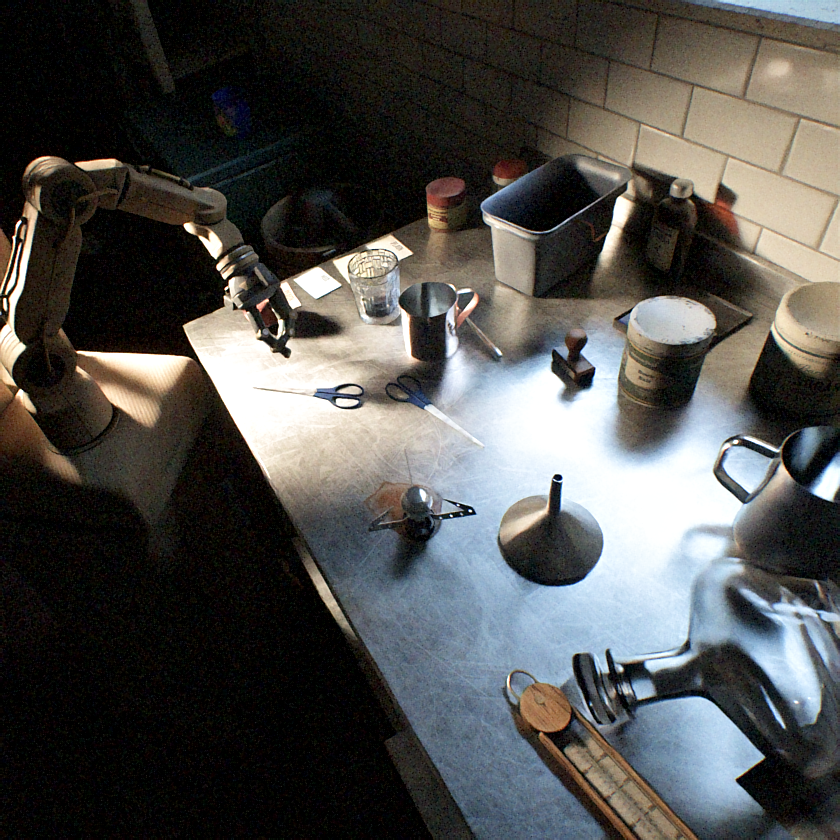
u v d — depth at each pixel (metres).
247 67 2.217
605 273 1.035
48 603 1.351
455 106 1.410
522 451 0.832
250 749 1.493
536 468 0.810
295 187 1.690
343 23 1.701
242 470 2.079
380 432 0.902
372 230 1.517
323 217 1.543
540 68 1.132
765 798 0.541
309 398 0.976
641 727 0.595
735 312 0.918
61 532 1.034
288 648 1.395
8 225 3.693
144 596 1.151
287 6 1.972
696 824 0.539
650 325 0.784
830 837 0.516
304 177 1.844
